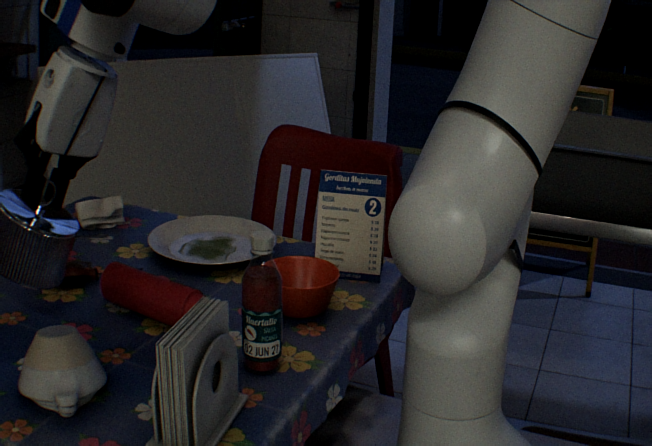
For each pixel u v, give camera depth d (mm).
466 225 648
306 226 1859
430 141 709
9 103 3436
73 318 953
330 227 1178
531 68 667
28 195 820
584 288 3268
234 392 803
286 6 3503
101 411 763
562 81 678
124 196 2465
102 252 1178
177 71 2671
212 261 1178
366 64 3368
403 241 664
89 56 830
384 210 1176
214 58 2771
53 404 737
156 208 2528
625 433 2200
